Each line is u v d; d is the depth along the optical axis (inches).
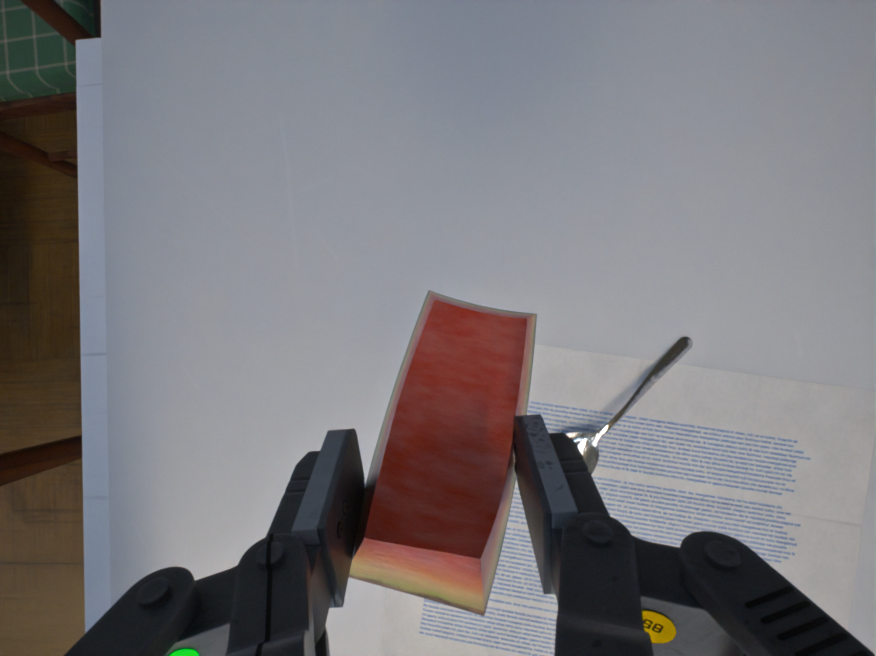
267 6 18.26
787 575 16.39
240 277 18.26
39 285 52.10
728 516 16.57
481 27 17.53
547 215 17.25
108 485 18.78
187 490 18.37
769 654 2.51
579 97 17.19
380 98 17.84
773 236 16.55
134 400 18.59
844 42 16.41
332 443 4.67
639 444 16.86
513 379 5.15
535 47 17.34
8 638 52.03
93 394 18.87
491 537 4.43
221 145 18.38
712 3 16.81
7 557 52.13
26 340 52.18
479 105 17.51
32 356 52.09
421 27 17.73
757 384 16.53
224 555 18.21
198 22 18.51
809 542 16.33
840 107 16.40
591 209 17.11
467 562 4.16
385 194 17.79
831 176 16.41
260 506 18.10
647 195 16.94
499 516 4.70
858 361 16.27
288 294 18.08
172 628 3.02
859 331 16.28
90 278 18.93
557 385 17.14
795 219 16.50
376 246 17.80
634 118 17.01
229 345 18.27
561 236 17.20
